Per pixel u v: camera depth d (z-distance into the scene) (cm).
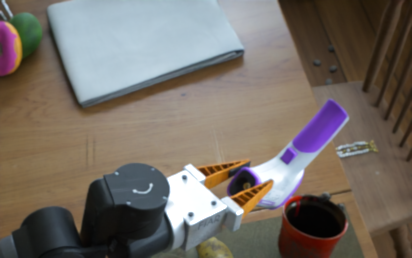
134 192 75.1
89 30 156.0
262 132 141.0
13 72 154.8
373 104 180.9
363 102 181.5
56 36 155.3
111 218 75.3
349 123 178.8
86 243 79.5
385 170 171.2
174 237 82.0
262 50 151.1
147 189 75.6
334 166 135.7
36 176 141.0
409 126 168.6
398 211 165.6
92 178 139.5
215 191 135.5
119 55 152.2
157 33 154.4
